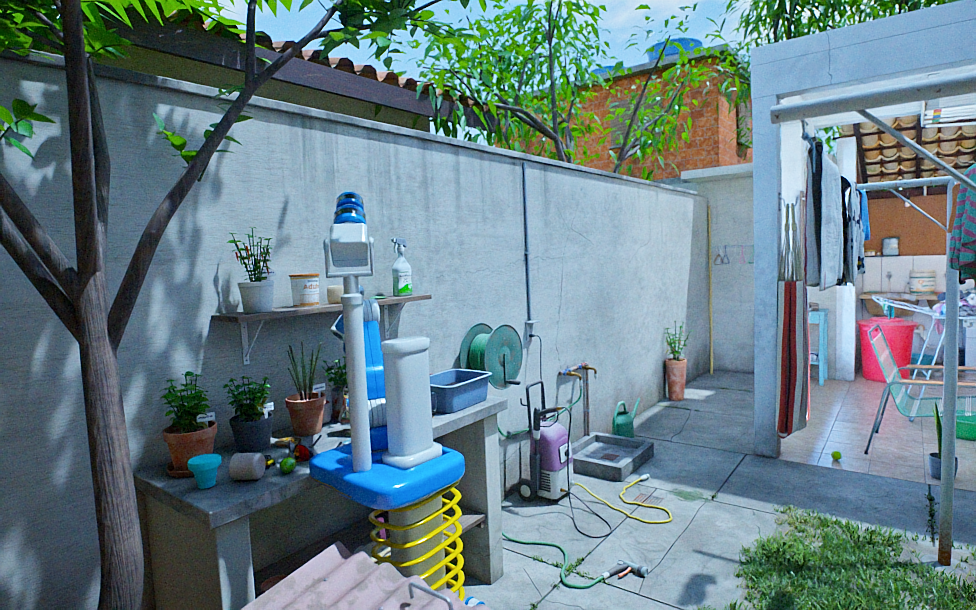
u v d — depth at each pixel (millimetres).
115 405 1315
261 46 3213
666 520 3044
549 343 3829
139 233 1793
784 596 2342
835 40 3462
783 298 3756
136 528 1318
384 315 2633
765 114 3743
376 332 1760
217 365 2004
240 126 2059
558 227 3904
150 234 1311
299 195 2264
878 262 6921
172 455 1735
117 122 1737
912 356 6658
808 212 1245
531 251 3635
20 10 1618
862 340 6000
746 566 2540
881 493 3267
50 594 1612
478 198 3189
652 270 5313
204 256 1962
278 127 2183
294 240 2249
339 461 1612
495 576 2556
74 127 1120
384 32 1388
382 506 1435
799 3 7227
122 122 1748
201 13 2999
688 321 6188
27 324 1565
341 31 1470
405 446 1572
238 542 1572
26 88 1553
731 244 6595
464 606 1234
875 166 6530
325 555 1456
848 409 4949
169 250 1868
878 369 5849
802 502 3205
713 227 6704
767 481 3516
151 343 1827
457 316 3058
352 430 1518
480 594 2468
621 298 4757
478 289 3201
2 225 1265
